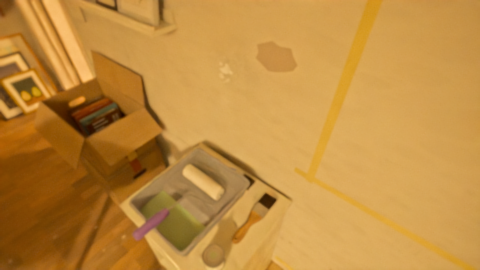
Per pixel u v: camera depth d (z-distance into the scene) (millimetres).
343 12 465
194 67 865
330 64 537
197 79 893
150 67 1074
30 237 1407
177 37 836
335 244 888
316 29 516
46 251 1350
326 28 501
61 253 1343
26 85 2174
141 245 1377
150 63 1055
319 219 869
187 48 833
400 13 411
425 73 433
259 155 897
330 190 751
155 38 926
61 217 1498
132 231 1436
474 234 532
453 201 523
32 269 1283
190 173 871
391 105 500
